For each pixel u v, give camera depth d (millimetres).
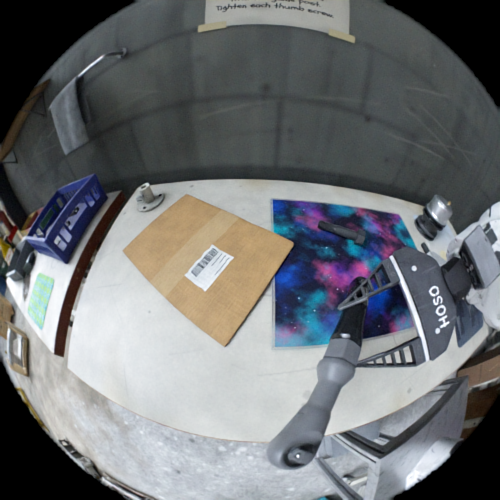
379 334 220
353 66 183
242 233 330
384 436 345
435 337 97
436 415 102
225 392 182
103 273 273
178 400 167
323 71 214
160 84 227
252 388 187
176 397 169
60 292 229
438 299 110
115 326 217
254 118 331
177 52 163
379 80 191
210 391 181
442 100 134
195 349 215
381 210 393
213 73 229
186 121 326
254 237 322
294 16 94
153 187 438
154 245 312
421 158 328
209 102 291
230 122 339
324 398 104
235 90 270
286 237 327
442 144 253
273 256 298
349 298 178
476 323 179
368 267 292
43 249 245
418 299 126
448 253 133
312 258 302
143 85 214
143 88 222
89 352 176
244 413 165
